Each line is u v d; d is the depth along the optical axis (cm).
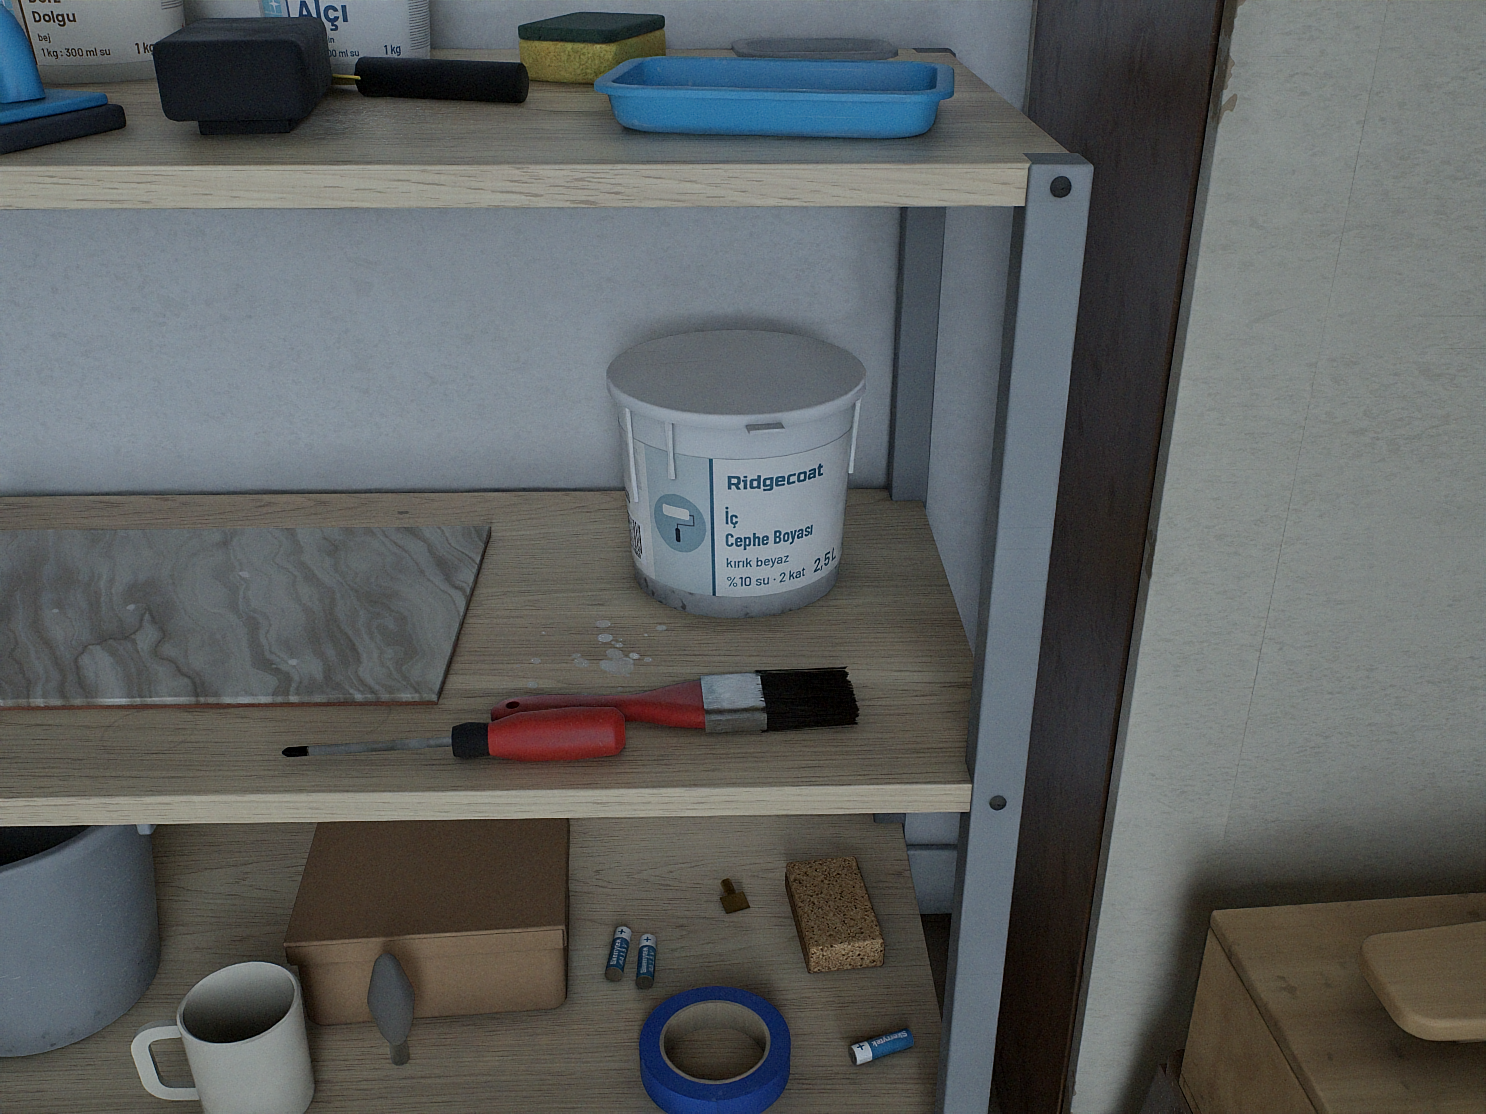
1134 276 78.5
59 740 84.4
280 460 117.4
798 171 64.6
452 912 106.4
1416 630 79.9
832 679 88.0
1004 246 110.9
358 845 113.6
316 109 77.5
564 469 118.5
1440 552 77.6
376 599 98.8
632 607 99.5
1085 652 89.7
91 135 70.3
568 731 81.4
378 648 92.7
